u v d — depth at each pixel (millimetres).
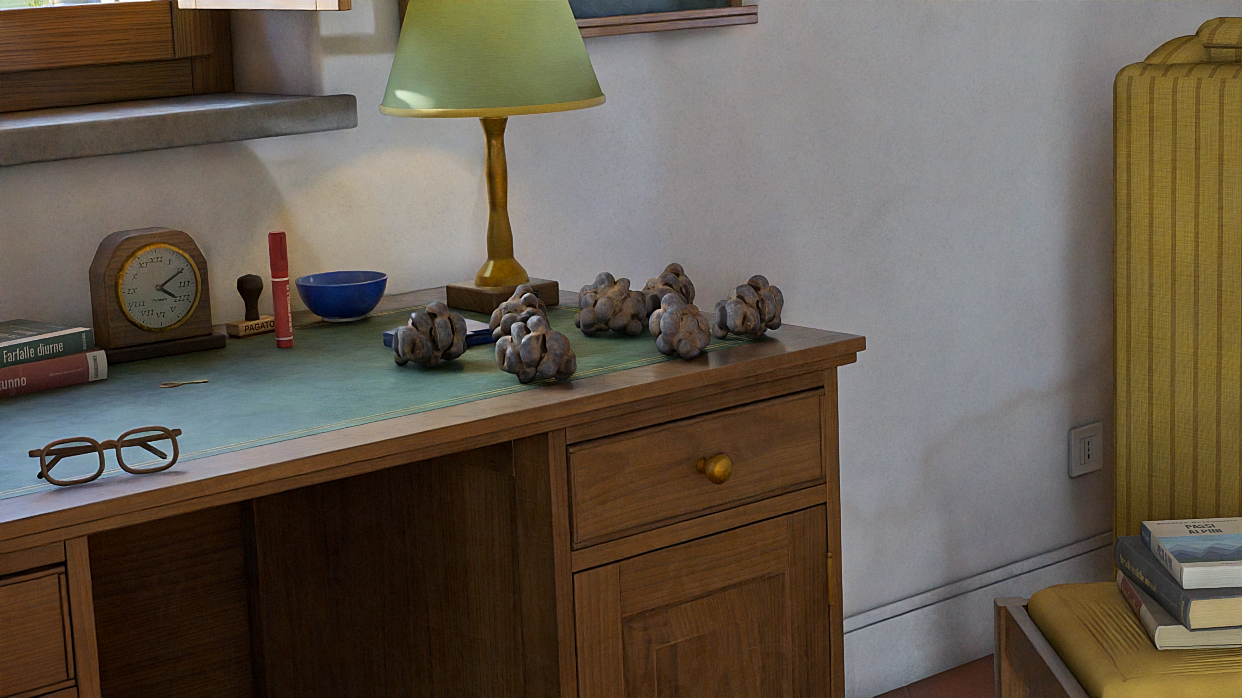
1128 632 2371
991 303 3674
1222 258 2823
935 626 3656
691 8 3158
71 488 1927
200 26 2849
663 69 3153
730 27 3227
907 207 3515
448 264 2950
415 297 2851
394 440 2069
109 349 2487
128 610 2626
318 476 2028
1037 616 2524
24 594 1873
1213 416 2870
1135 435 2969
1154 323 2917
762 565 2439
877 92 3441
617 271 3142
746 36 3249
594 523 2274
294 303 2803
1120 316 2959
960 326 3631
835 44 3369
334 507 2560
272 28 2845
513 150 2998
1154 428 2943
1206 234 2835
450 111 2582
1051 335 3785
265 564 2700
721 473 2337
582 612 2277
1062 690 2318
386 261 2886
